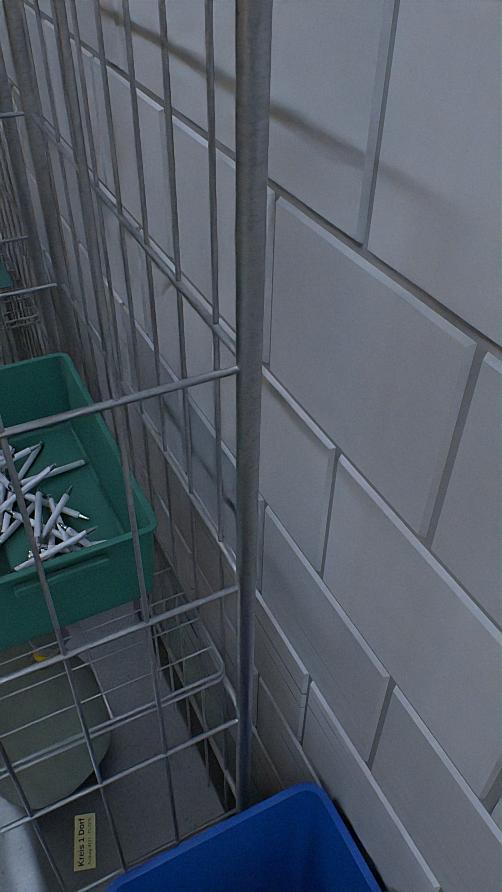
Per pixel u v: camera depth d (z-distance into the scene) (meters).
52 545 1.042
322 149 0.629
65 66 0.404
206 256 0.957
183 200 0.974
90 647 0.736
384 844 0.986
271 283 0.814
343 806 1.100
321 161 0.636
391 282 0.601
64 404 1.277
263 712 1.377
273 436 0.926
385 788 0.925
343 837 1.036
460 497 0.592
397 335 0.606
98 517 1.129
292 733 1.254
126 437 1.856
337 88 0.584
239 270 0.538
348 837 1.036
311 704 1.098
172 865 1.028
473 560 0.601
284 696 1.218
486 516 0.568
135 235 0.788
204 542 1.412
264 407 0.925
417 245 0.548
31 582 0.874
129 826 1.404
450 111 0.477
